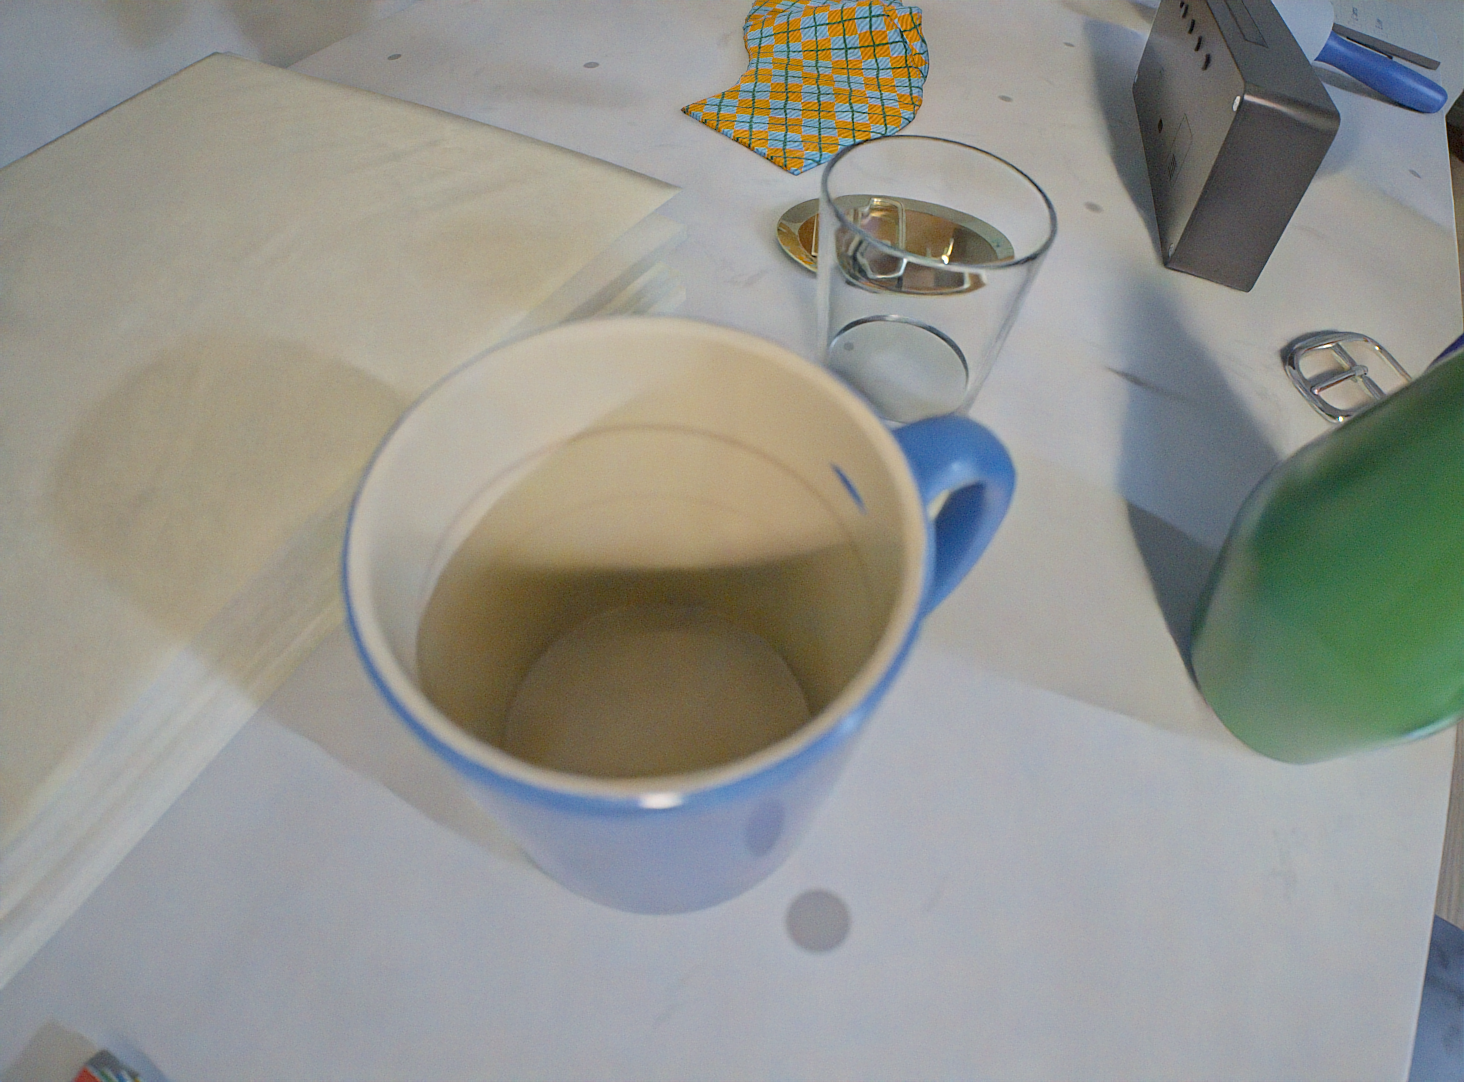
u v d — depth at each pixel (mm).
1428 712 142
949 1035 156
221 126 286
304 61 396
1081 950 166
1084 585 221
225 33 366
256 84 308
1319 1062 149
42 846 143
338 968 156
